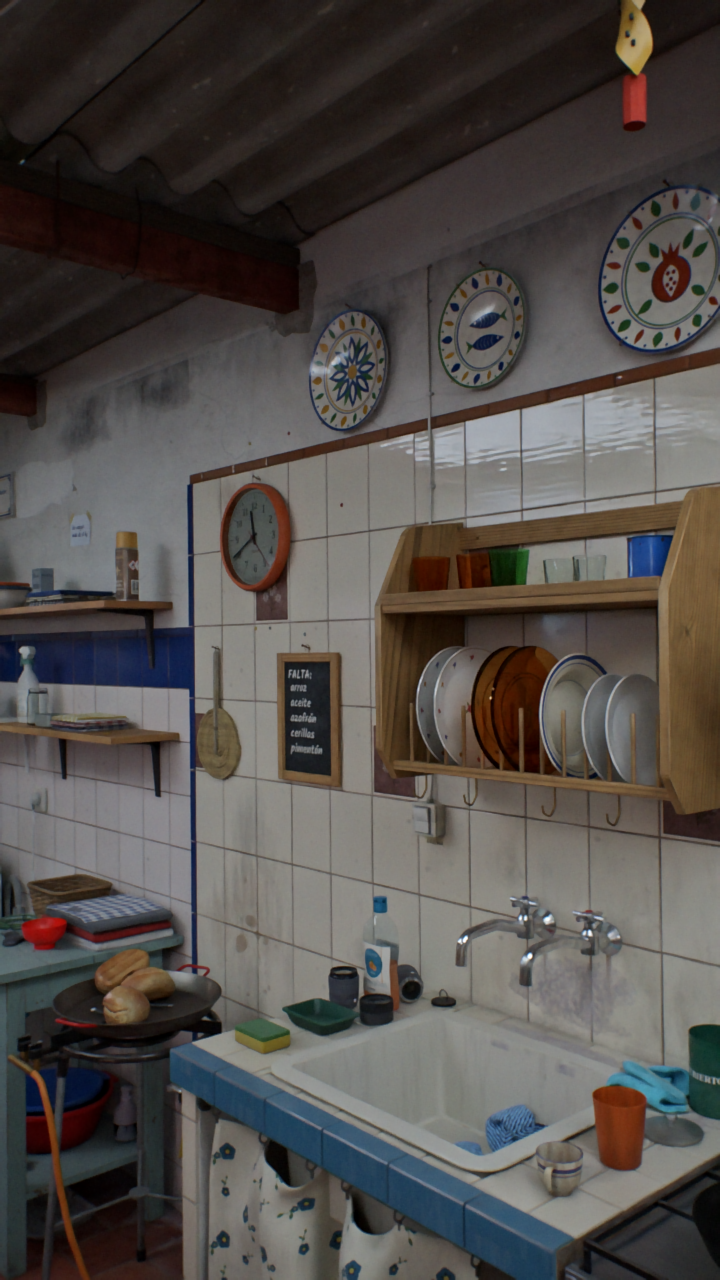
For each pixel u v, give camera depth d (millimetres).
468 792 2242
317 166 2262
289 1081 1808
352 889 2524
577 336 2023
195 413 3029
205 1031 2560
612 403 1964
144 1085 3065
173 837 3128
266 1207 1759
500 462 2170
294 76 1975
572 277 2032
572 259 2032
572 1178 1432
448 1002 2209
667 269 1870
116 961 2738
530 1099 1938
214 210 2509
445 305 2248
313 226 2568
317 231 2611
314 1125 1670
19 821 3942
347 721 2534
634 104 1034
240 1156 1942
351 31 1847
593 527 1977
